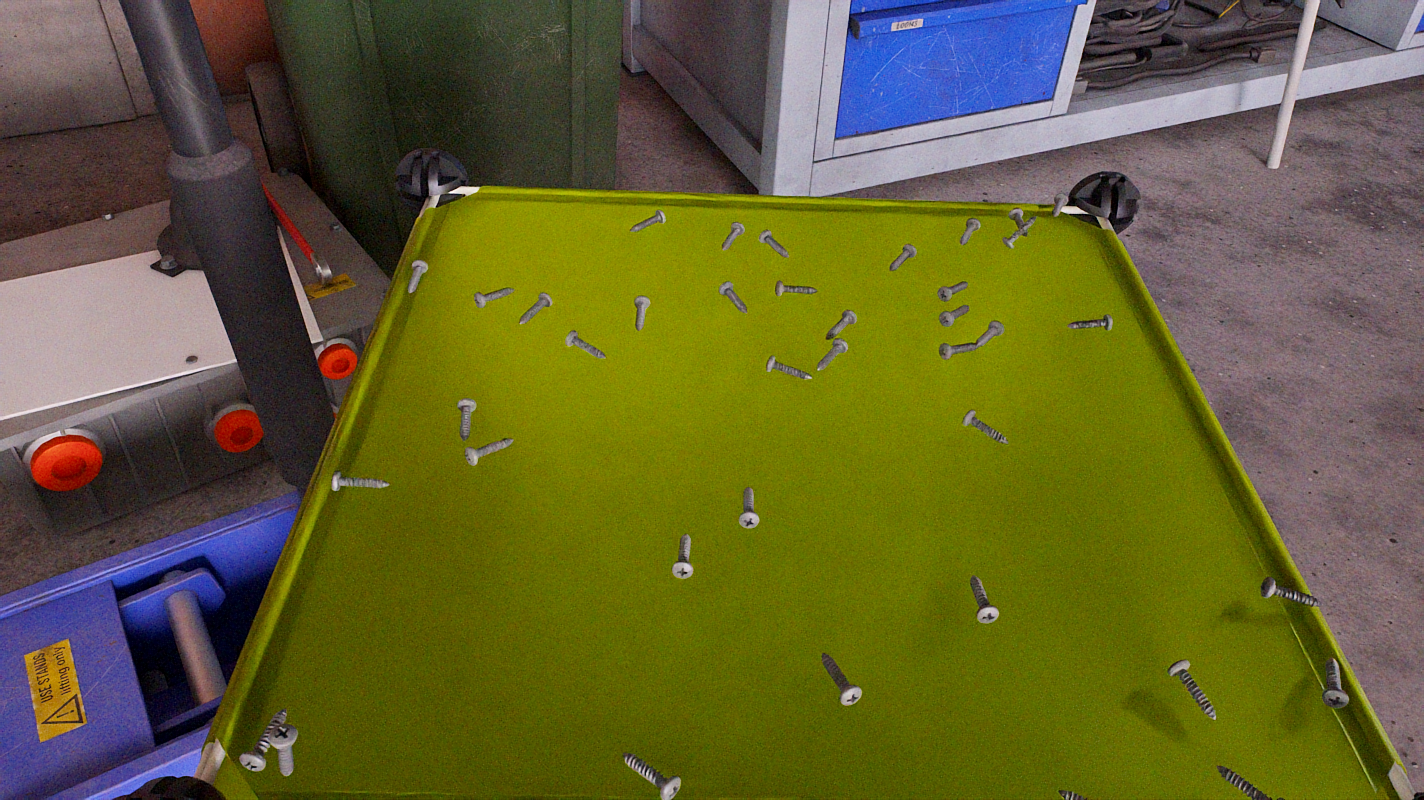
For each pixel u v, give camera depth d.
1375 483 1.270
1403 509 1.238
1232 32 2.079
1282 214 1.748
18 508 1.156
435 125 1.306
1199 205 1.759
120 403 1.034
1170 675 0.354
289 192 1.328
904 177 1.700
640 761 0.321
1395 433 1.340
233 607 0.943
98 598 0.843
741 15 1.603
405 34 1.219
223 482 1.197
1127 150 1.899
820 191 1.645
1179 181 1.819
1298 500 1.243
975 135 1.709
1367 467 1.290
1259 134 1.969
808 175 1.615
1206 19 2.127
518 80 1.318
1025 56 1.660
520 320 0.488
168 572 0.883
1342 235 1.704
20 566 1.096
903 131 1.645
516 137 1.367
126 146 1.768
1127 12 2.074
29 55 1.710
